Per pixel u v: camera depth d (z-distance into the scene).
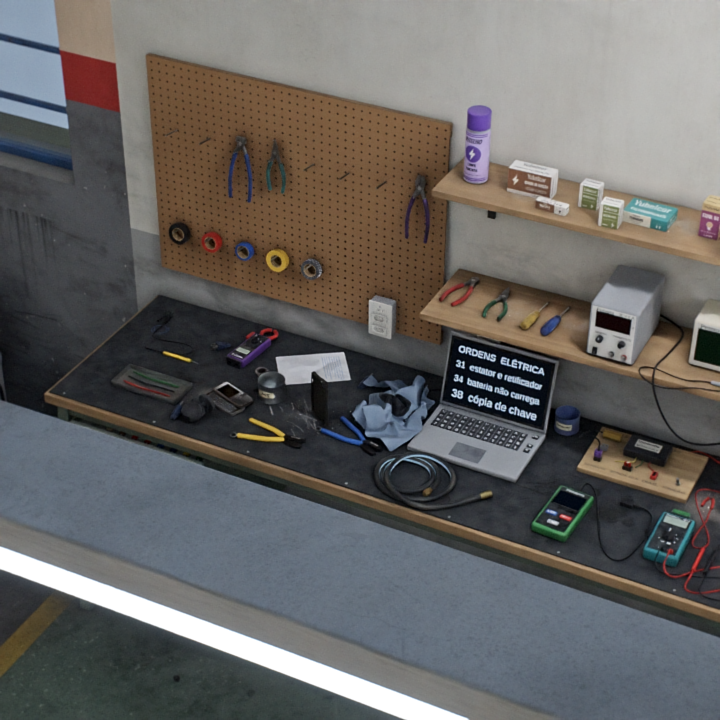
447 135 4.384
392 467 4.442
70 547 1.176
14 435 1.274
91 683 4.997
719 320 4.141
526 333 4.342
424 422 4.655
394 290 4.744
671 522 4.247
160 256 5.126
